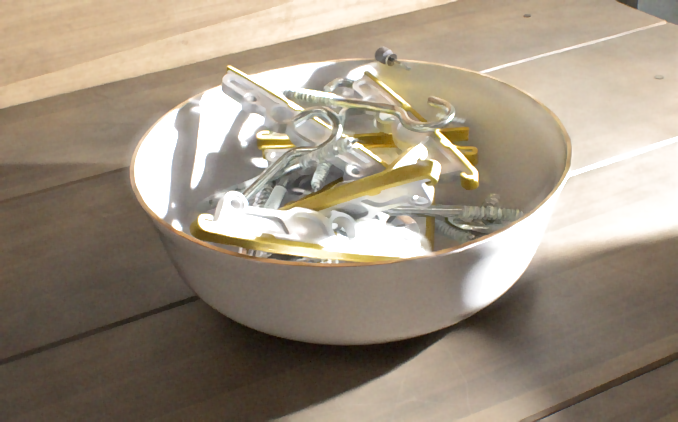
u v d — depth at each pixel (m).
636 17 0.884
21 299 0.556
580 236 0.580
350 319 0.456
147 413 0.469
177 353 0.507
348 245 0.469
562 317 0.515
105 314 0.539
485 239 0.440
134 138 0.728
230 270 0.451
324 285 0.438
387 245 0.484
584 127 0.702
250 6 0.846
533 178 0.555
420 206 0.459
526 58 0.817
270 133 0.629
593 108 0.728
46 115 0.772
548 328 0.507
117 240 0.605
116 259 0.587
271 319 0.468
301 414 0.462
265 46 0.873
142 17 0.806
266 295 0.455
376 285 0.439
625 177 0.637
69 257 0.592
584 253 0.565
